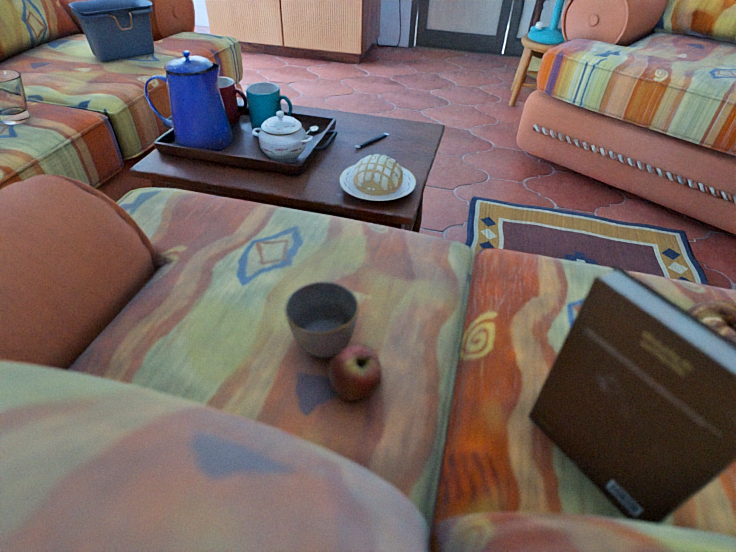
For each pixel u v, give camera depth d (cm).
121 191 132.9
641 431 40.8
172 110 104.4
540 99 180.0
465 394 58.9
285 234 80.3
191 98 101.1
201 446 27.1
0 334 54.1
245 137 115.8
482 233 158.2
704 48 165.2
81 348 63.7
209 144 107.5
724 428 34.1
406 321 65.9
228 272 72.9
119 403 30.6
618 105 157.4
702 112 141.7
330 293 62.0
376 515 28.0
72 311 61.7
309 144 113.6
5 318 54.9
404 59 294.1
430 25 304.9
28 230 61.2
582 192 180.7
